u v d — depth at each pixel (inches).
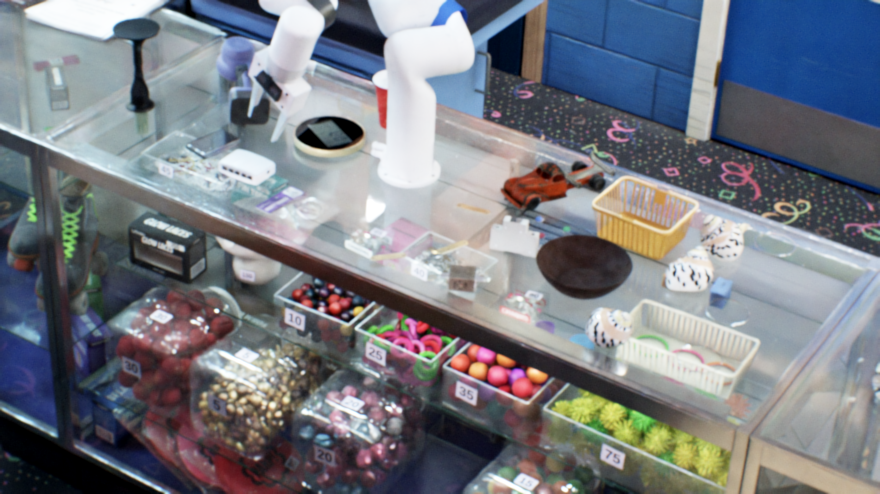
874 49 203.47
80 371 163.75
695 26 215.46
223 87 158.97
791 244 132.21
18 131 140.67
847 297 126.31
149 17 161.50
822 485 110.47
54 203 142.21
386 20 133.25
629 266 124.87
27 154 140.95
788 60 210.42
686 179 213.27
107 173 136.33
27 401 161.04
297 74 125.51
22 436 161.90
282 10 124.40
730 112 218.18
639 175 139.15
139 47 135.83
